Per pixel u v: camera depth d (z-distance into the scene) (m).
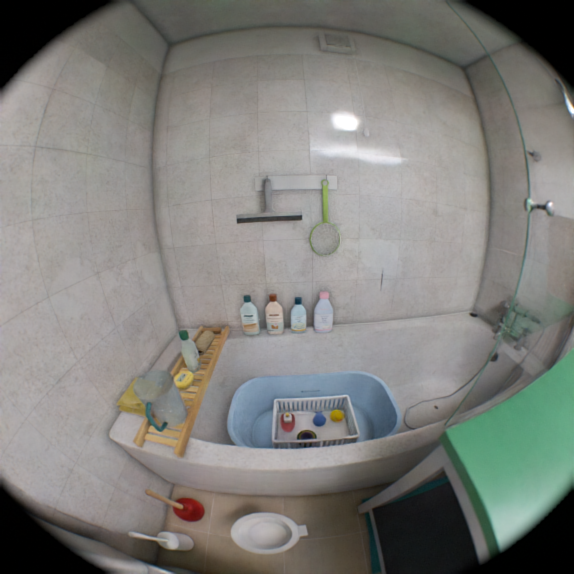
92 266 0.459
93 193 0.422
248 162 0.737
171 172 0.732
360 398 0.946
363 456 0.381
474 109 0.554
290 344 0.973
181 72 0.517
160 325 0.838
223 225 0.833
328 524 0.423
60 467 0.148
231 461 0.382
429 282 0.948
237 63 0.526
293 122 0.673
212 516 0.445
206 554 0.230
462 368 0.927
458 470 0.153
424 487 0.494
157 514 0.350
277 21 0.363
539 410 0.156
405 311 1.006
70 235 0.363
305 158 0.736
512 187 0.586
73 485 0.144
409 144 0.696
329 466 0.368
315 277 0.927
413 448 0.371
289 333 0.976
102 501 0.188
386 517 0.317
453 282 0.952
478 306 0.972
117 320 0.565
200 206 0.798
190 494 0.540
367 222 0.839
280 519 0.401
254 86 0.593
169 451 0.382
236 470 0.374
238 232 0.846
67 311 0.358
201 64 0.509
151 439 0.398
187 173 0.740
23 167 0.149
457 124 0.620
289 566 0.210
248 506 0.522
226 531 0.377
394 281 0.942
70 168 0.303
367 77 0.561
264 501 0.553
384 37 0.402
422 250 0.885
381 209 0.817
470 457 0.155
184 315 0.987
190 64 0.502
